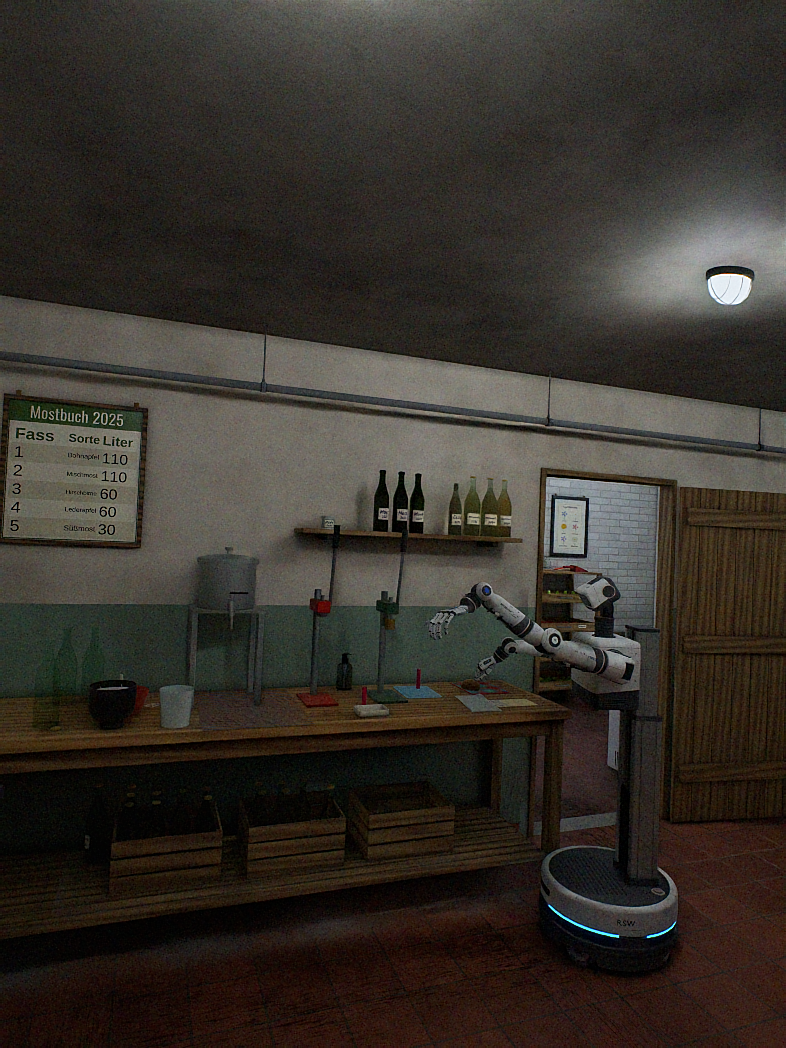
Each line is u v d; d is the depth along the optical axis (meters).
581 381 3.693
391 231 2.009
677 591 3.839
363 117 1.474
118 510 2.847
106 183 1.802
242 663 3.036
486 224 1.940
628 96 1.370
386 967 2.408
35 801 2.737
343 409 3.216
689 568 3.840
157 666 2.908
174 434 2.942
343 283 2.432
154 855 2.455
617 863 2.695
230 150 1.623
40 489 2.744
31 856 2.673
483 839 3.004
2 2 1.194
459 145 1.562
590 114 1.431
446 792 3.388
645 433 3.646
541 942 2.601
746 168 1.605
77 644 2.798
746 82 1.315
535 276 2.295
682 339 2.899
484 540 3.252
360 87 1.377
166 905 2.363
